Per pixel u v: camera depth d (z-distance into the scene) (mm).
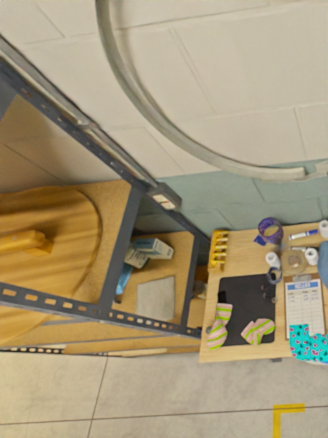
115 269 766
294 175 890
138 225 1179
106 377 1860
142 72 598
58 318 697
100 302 710
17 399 1858
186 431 1681
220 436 1652
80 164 835
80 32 523
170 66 590
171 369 1839
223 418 1690
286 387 1725
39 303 569
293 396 1701
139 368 1862
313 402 1677
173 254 1157
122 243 799
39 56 557
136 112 685
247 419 1675
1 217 831
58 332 1066
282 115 718
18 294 535
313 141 806
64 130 658
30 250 724
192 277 1140
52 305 594
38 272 738
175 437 1674
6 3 477
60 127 649
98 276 735
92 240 763
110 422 1743
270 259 1107
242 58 583
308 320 1034
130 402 1780
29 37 525
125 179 831
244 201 1063
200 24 523
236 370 1796
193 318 1449
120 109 675
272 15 516
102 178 898
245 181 954
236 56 579
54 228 793
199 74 608
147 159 833
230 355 1015
